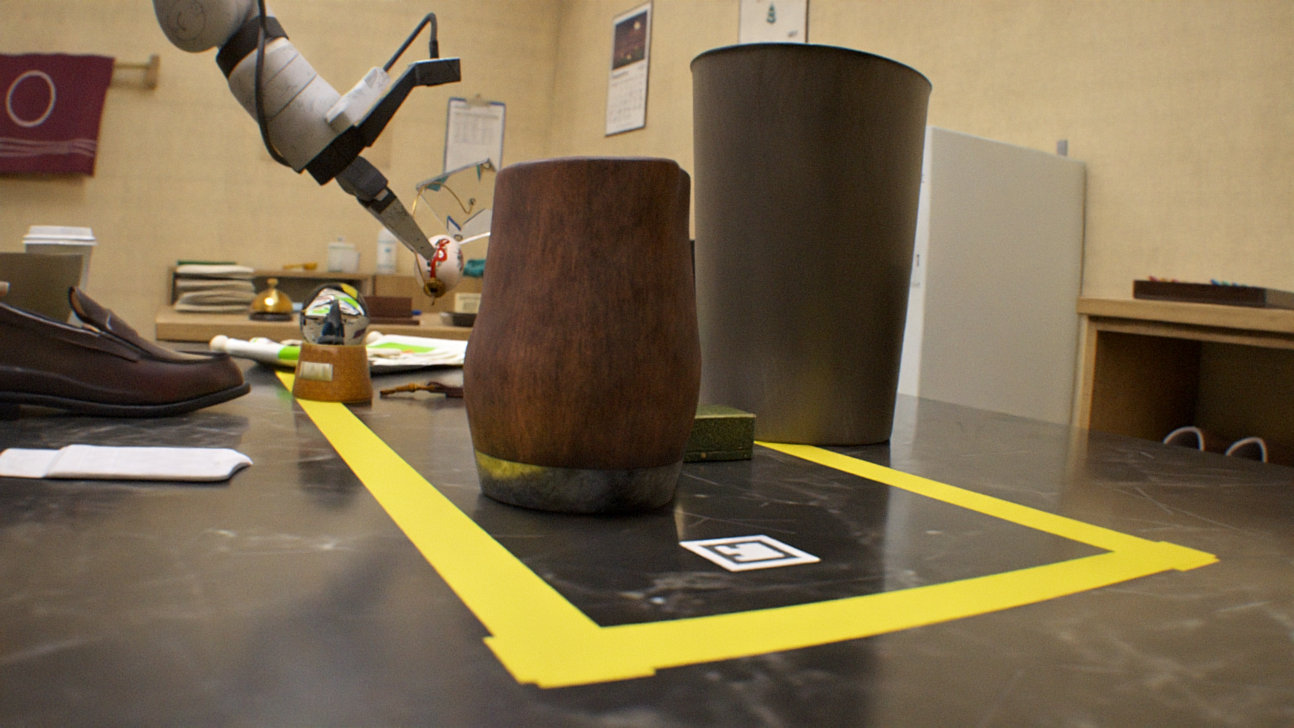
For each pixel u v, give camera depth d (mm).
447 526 462
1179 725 254
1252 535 493
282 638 298
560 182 498
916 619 361
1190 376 1380
